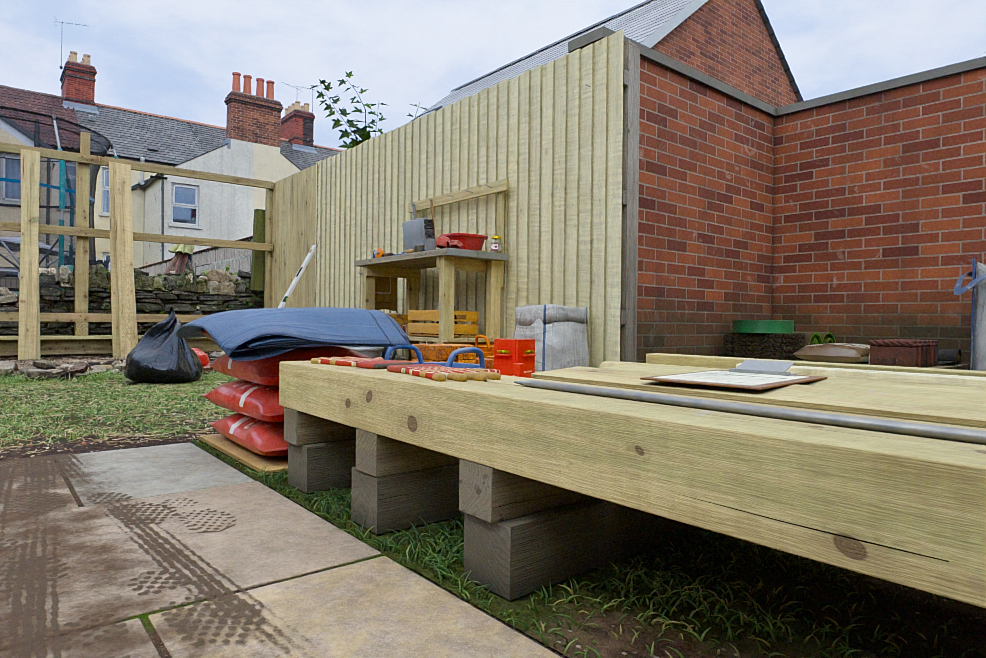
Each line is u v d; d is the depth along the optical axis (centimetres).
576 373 109.3
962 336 384.5
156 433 199.2
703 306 417.9
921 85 401.4
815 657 70.0
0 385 329.2
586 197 340.5
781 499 54.3
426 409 96.6
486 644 72.5
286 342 148.8
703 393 85.6
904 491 47.0
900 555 47.2
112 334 568.8
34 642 70.2
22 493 129.8
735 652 71.2
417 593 86.0
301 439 135.3
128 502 125.2
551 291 361.7
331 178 582.4
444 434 92.9
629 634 75.4
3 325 564.6
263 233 706.7
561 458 74.6
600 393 82.7
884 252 418.5
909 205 407.0
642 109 373.5
